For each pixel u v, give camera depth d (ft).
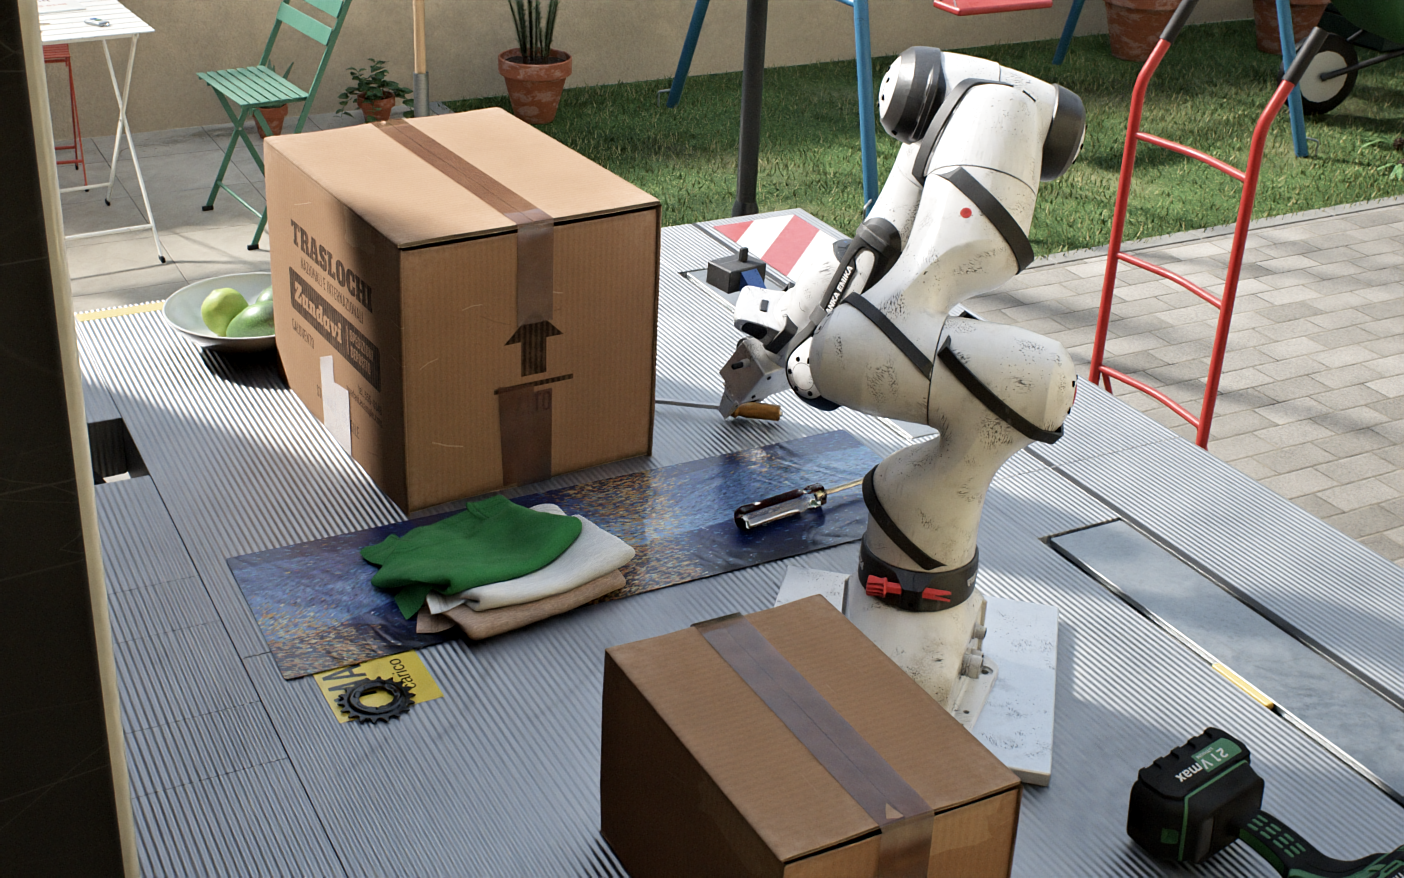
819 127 21.639
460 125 7.677
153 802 5.153
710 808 4.352
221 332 8.128
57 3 16.478
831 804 4.233
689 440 7.441
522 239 6.554
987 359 5.199
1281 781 5.419
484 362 6.689
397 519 6.740
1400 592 6.482
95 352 8.072
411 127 7.604
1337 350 15.691
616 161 20.107
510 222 6.547
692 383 7.972
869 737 4.487
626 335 6.994
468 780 5.294
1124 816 5.238
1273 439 13.978
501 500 6.829
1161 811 4.942
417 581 6.091
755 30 15.713
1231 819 4.970
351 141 7.417
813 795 4.264
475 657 5.897
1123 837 5.149
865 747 4.438
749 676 4.710
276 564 6.390
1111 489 7.156
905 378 5.269
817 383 5.434
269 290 8.187
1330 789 5.390
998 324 5.315
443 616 6.060
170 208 18.149
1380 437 14.076
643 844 4.794
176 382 7.804
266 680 5.736
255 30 20.687
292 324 7.554
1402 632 6.229
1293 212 19.033
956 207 5.393
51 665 1.252
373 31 21.367
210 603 6.151
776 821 4.167
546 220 6.581
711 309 8.792
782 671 4.737
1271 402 14.624
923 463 5.442
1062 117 5.795
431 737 5.484
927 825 4.223
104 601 1.291
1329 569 6.620
